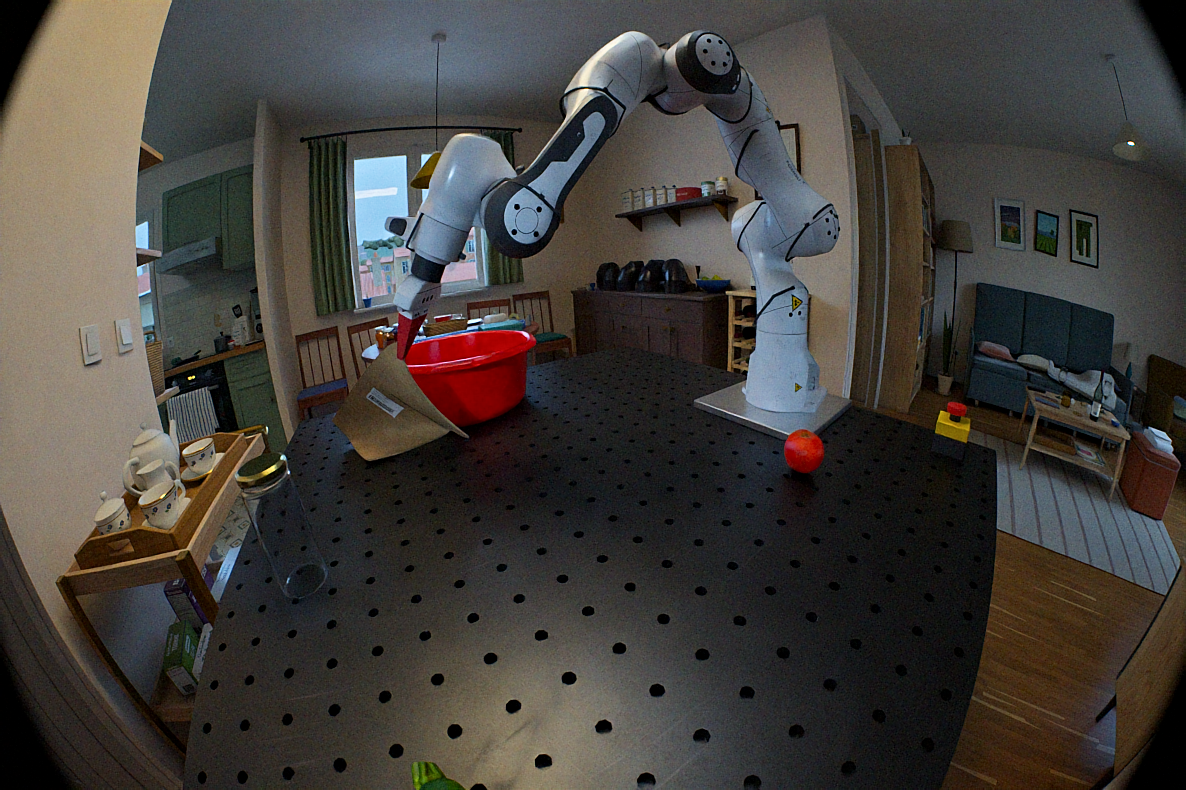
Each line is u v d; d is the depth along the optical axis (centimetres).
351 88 181.4
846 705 17.7
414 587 33.6
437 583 34.4
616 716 21.3
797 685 20.8
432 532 42.7
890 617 23.4
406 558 37.8
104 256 28.4
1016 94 96.3
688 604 31.0
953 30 86.1
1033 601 56.8
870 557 31.1
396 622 28.8
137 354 45.8
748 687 22.0
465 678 24.1
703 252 258.7
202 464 47.0
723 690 22.1
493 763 17.5
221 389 166.4
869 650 21.3
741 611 29.2
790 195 54.9
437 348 97.6
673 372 104.7
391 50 156.4
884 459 48.5
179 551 26.1
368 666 23.5
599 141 45.6
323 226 221.8
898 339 231.9
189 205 139.6
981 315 239.8
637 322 270.2
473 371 70.6
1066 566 55.7
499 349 100.6
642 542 40.2
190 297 172.2
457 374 69.2
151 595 33.4
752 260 67.7
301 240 227.4
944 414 47.6
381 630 27.6
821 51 140.3
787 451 49.1
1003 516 102.8
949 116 181.3
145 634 25.9
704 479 51.4
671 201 256.8
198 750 8.4
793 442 48.5
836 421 64.2
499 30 166.0
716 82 44.8
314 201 213.1
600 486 52.1
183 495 36.3
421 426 70.9
